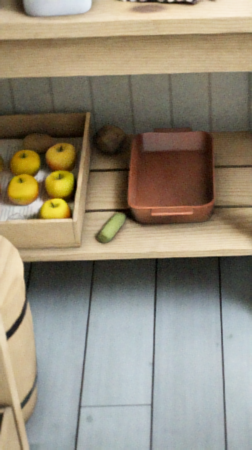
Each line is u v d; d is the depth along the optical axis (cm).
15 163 238.0
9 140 254.2
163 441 212.1
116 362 228.7
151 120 259.8
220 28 186.5
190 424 215.2
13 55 193.6
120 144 248.9
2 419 189.7
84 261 254.1
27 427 215.5
